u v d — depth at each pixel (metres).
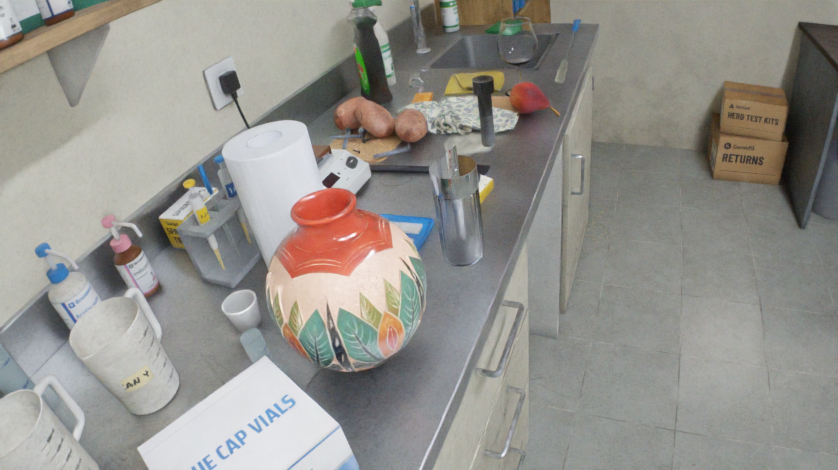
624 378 1.547
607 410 1.467
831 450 1.177
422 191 0.898
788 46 2.061
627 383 1.529
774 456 1.217
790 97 2.195
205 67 0.933
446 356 0.591
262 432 0.446
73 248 0.730
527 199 0.826
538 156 0.935
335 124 1.130
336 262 0.483
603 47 2.477
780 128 2.054
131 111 0.798
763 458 1.222
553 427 1.457
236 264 0.788
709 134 2.505
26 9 0.594
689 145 2.590
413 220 0.821
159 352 0.576
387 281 0.493
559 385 1.573
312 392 0.578
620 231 2.138
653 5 2.244
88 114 0.723
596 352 1.651
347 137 1.089
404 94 1.306
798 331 1.533
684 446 1.316
